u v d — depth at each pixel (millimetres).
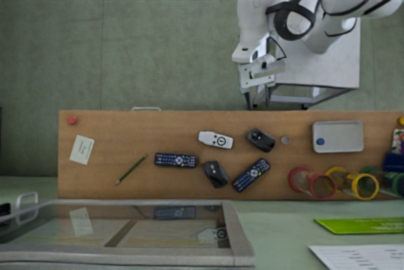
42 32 1850
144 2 1851
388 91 1813
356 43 1172
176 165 987
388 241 559
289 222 718
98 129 1017
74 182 1011
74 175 1012
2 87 1839
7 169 1818
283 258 485
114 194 1008
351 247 521
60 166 1013
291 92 1819
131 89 1830
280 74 1170
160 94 1827
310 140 1008
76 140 1015
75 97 1831
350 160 1004
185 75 1830
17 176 1745
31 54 1845
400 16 1831
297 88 1819
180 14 1845
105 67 1837
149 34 1842
